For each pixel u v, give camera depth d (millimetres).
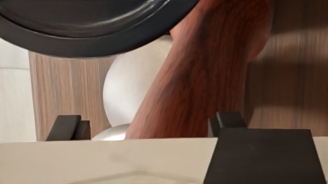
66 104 390
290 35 358
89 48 209
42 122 396
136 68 361
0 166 117
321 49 358
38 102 392
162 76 266
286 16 355
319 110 371
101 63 378
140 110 250
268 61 365
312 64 362
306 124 375
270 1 334
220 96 254
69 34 209
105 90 375
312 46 359
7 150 125
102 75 381
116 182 108
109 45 208
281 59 363
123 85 364
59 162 118
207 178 96
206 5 313
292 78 366
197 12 310
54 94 389
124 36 206
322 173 99
